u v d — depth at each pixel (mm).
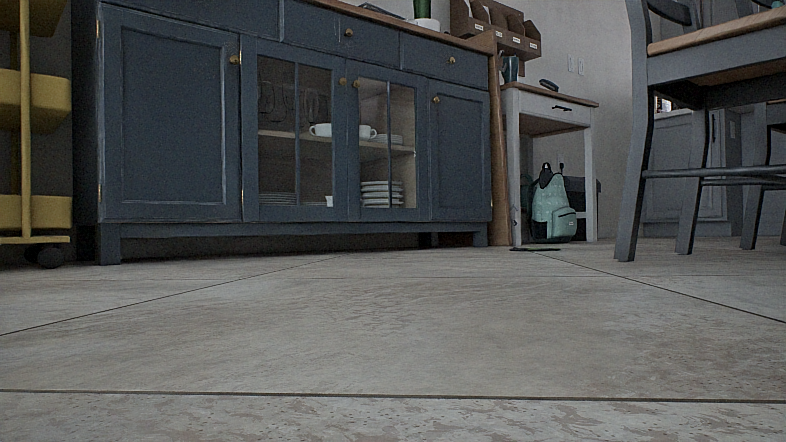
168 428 207
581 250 1783
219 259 1579
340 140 1782
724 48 1006
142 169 1395
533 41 3016
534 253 1623
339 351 336
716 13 4026
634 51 1132
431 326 418
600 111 3711
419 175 2006
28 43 1224
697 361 296
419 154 2008
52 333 415
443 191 2097
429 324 427
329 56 1761
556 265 1081
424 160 2024
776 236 3405
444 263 1208
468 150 2193
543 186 2756
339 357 319
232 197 1541
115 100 1350
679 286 666
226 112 1534
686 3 1379
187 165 1469
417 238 2586
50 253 1236
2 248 1553
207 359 320
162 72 1432
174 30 1446
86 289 754
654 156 3912
